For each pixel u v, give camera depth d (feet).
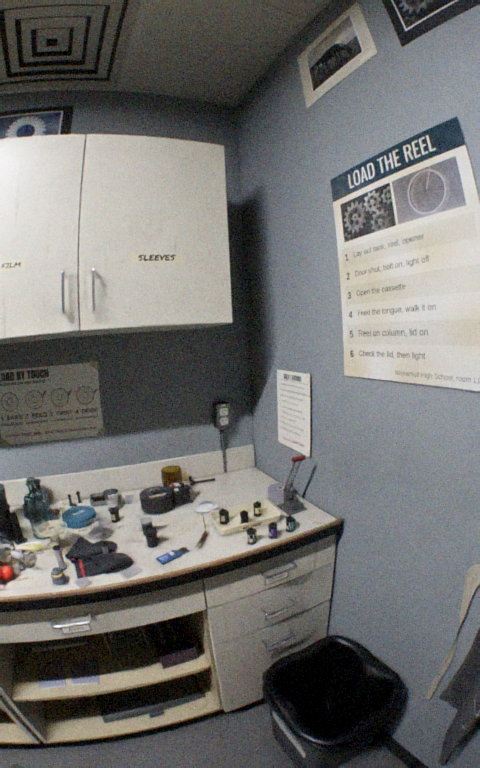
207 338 4.401
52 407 3.638
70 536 2.903
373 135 2.168
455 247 1.783
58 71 2.676
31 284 2.545
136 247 2.915
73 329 2.757
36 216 2.474
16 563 2.328
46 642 2.782
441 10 1.112
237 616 2.776
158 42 2.596
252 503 3.480
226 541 2.911
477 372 1.777
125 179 2.776
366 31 1.782
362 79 2.057
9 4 1.282
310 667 2.758
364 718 1.867
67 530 3.011
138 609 2.354
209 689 3.243
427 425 2.194
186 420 4.382
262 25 2.428
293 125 3.066
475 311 1.738
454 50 1.235
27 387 3.487
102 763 2.062
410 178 1.964
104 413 3.924
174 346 4.225
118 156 2.708
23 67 2.365
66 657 2.713
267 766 2.218
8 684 2.011
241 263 4.499
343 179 2.579
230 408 4.633
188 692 3.143
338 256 2.827
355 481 2.951
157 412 4.209
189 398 4.373
